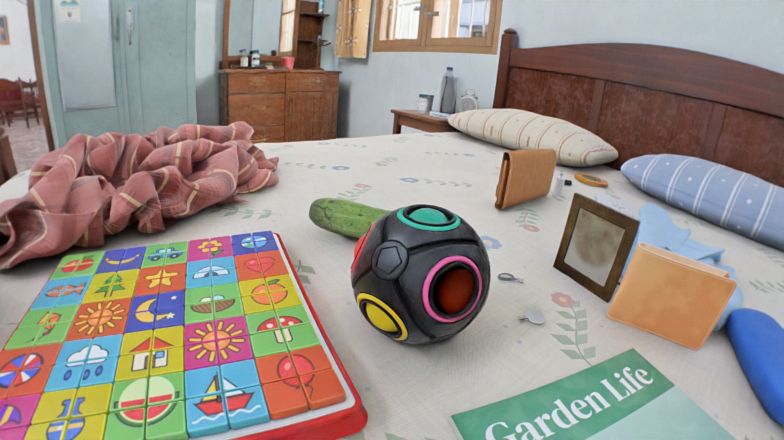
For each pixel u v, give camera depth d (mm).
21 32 4908
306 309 272
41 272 279
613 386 223
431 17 1918
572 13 1232
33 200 275
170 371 182
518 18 1453
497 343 279
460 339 282
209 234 411
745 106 764
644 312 289
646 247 289
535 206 625
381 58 2395
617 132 1163
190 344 207
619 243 326
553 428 192
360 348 264
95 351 180
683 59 889
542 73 1379
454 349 269
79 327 195
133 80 1690
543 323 306
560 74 1310
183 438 148
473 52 1727
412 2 2104
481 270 238
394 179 716
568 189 766
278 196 556
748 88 746
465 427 194
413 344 274
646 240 455
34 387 142
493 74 1653
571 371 248
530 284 371
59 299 215
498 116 1136
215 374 188
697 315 255
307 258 385
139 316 220
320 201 422
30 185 356
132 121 1776
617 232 327
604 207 337
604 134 1210
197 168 513
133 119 1776
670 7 914
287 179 651
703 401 204
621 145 1160
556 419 198
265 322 241
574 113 1299
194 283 271
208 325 227
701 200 641
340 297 325
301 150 910
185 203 427
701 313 253
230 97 2191
